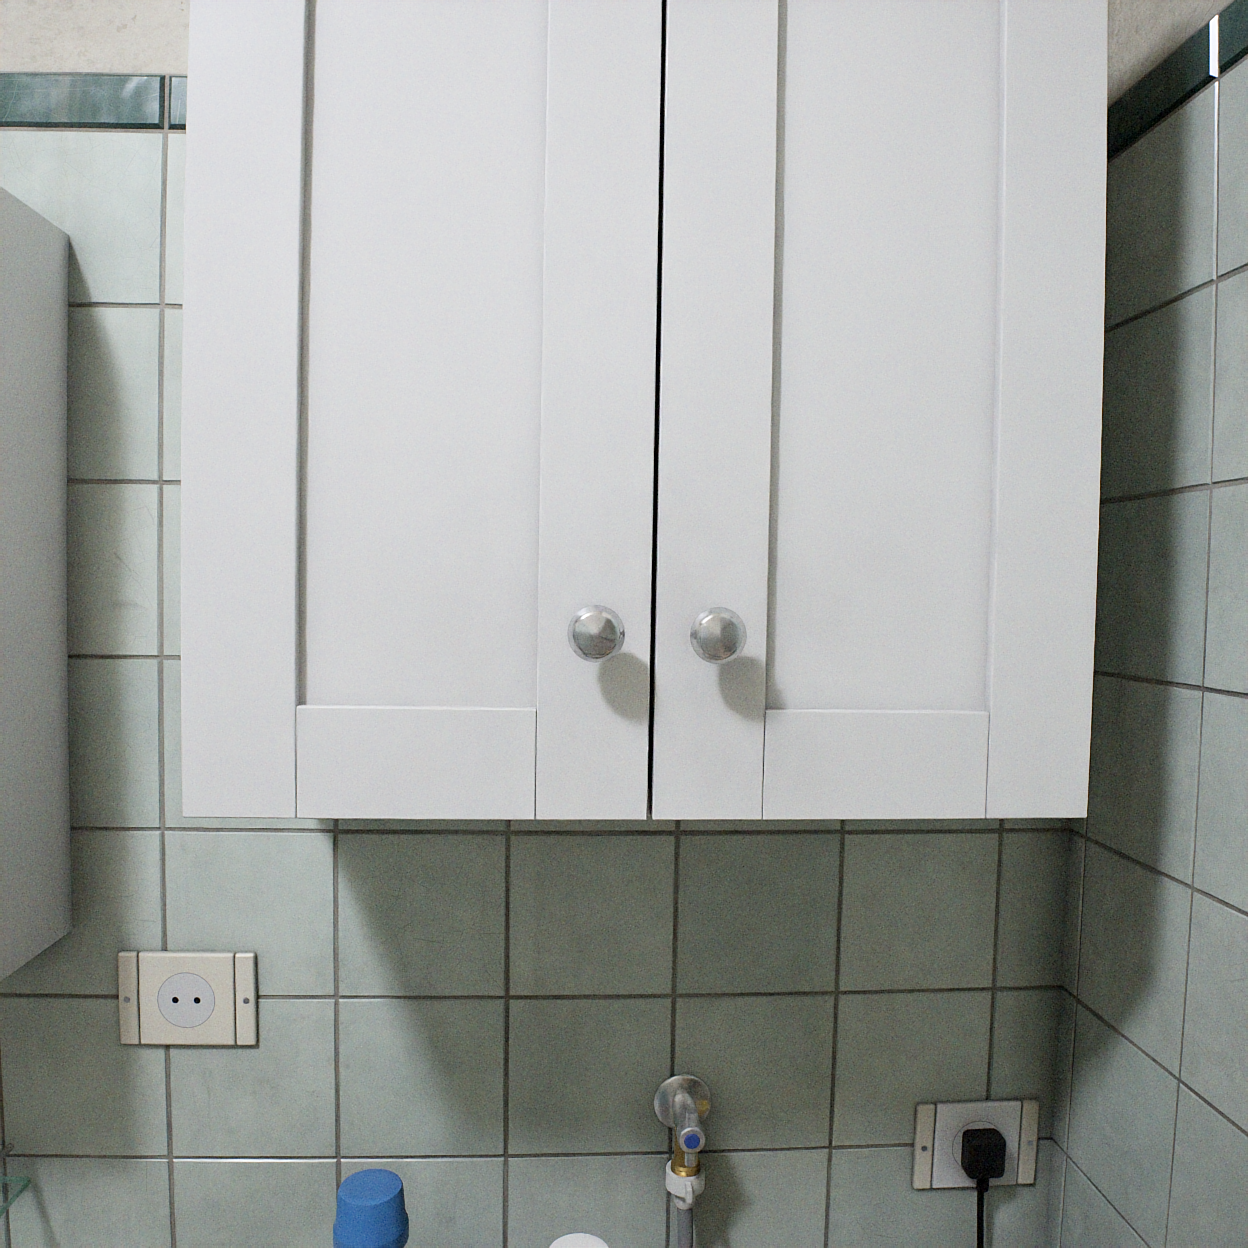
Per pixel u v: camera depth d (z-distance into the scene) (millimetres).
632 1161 872
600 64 583
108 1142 839
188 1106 842
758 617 605
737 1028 873
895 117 605
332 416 590
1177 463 735
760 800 611
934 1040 886
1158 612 758
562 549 595
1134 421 792
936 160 608
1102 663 837
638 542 598
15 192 797
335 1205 856
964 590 622
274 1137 849
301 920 842
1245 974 648
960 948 884
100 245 804
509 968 857
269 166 573
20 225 726
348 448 592
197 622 582
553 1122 866
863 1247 891
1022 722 620
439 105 586
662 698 604
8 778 728
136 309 809
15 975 827
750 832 867
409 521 596
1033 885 886
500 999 858
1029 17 600
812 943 874
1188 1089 706
